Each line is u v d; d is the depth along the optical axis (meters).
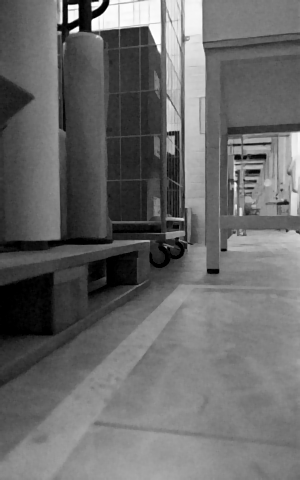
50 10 0.773
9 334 0.643
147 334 0.718
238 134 2.795
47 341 0.608
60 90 1.887
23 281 0.641
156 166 2.000
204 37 1.524
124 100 1.826
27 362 0.550
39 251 0.774
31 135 0.758
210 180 1.564
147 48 1.797
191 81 3.993
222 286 1.260
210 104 1.548
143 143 1.818
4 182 0.781
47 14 0.767
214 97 1.543
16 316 0.646
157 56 2.007
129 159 1.836
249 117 2.538
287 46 1.479
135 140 1.825
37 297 0.636
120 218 1.856
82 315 0.742
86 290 0.760
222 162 2.819
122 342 0.670
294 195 10.548
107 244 1.026
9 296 0.646
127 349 0.632
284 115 2.496
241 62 1.545
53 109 0.787
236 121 2.636
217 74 1.536
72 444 0.360
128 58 1.816
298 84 1.939
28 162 0.759
